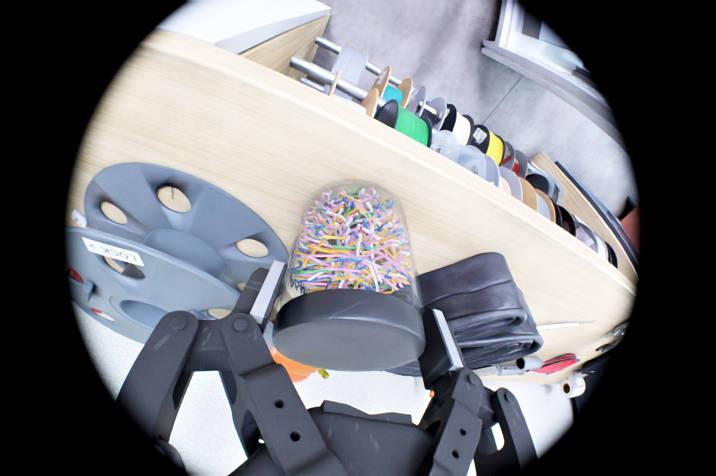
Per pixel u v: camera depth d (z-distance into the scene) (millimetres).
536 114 884
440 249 209
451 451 66
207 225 192
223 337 77
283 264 119
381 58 787
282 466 50
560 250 206
